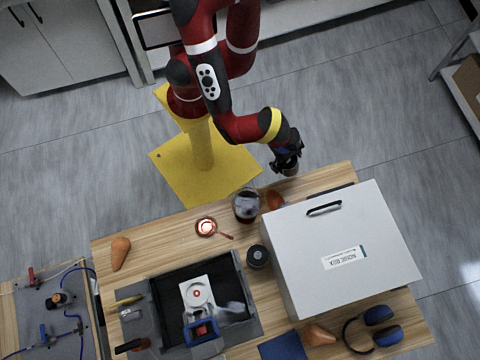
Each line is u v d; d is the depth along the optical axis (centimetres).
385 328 148.2
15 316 150.6
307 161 255.6
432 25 287.5
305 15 271.4
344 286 132.8
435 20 288.7
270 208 162.4
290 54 280.9
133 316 139.1
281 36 285.5
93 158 256.1
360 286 132.8
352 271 134.3
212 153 237.6
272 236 137.9
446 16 289.7
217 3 109.3
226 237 161.1
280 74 275.9
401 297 154.5
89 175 252.5
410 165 254.7
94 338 148.0
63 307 148.5
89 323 149.1
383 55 280.3
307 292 132.1
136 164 254.9
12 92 270.7
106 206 246.2
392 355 148.3
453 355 220.8
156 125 263.6
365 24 288.3
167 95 181.0
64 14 214.6
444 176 252.4
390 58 279.5
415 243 239.2
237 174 251.5
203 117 178.7
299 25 269.0
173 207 245.9
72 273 154.6
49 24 217.4
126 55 240.4
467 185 250.6
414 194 248.7
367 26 287.8
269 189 164.8
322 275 133.8
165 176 251.0
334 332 150.4
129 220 243.4
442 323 225.7
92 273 167.6
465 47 281.6
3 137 260.5
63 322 149.2
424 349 221.5
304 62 278.8
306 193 167.4
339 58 279.7
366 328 151.0
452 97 269.7
